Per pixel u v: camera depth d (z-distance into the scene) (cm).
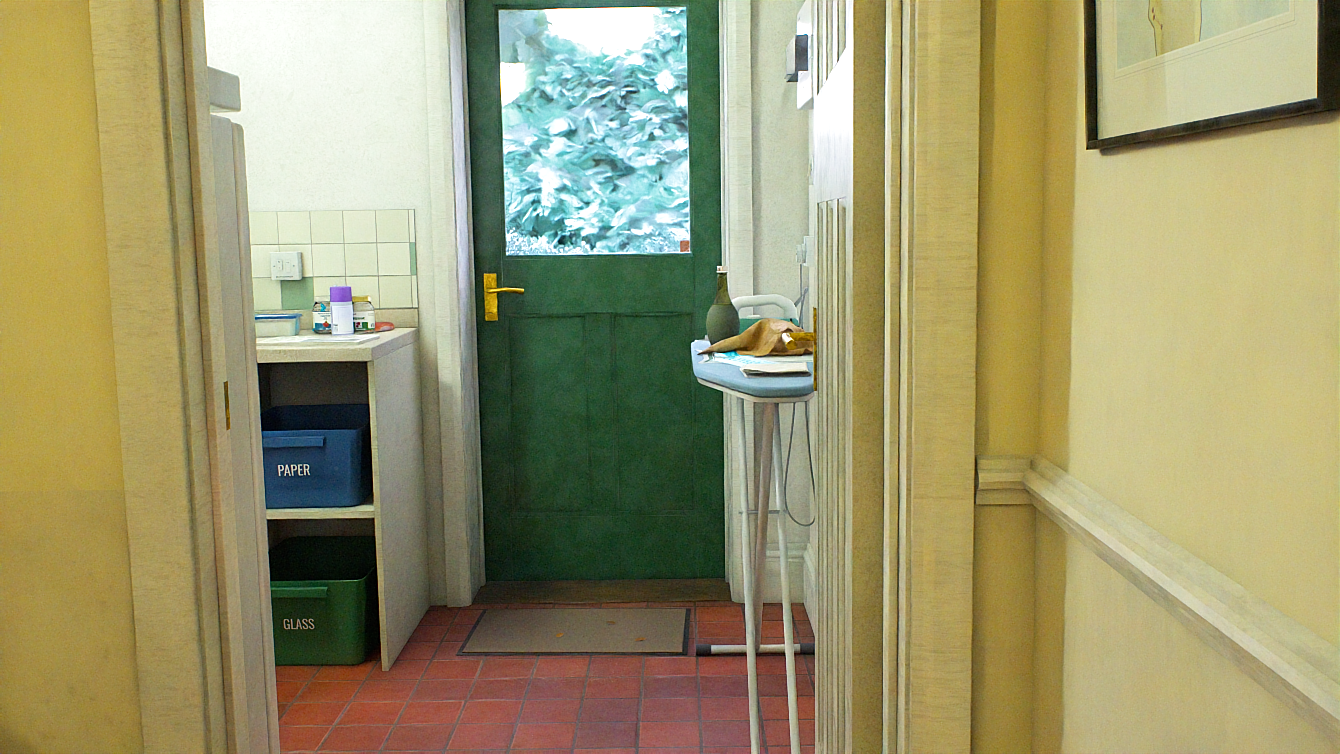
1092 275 121.3
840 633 183.2
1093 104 117.6
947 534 140.1
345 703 316.8
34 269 139.4
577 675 333.6
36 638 144.8
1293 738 82.7
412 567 371.5
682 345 410.3
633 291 407.0
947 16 133.1
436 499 392.8
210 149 148.6
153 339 138.4
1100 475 119.9
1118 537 110.3
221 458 147.4
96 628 144.6
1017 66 135.5
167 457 140.4
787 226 381.0
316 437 332.4
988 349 139.4
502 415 412.5
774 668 336.2
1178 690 101.8
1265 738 86.7
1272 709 85.6
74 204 138.5
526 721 303.4
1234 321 90.5
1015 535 142.1
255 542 212.7
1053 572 135.6
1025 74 135.6
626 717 304.8
